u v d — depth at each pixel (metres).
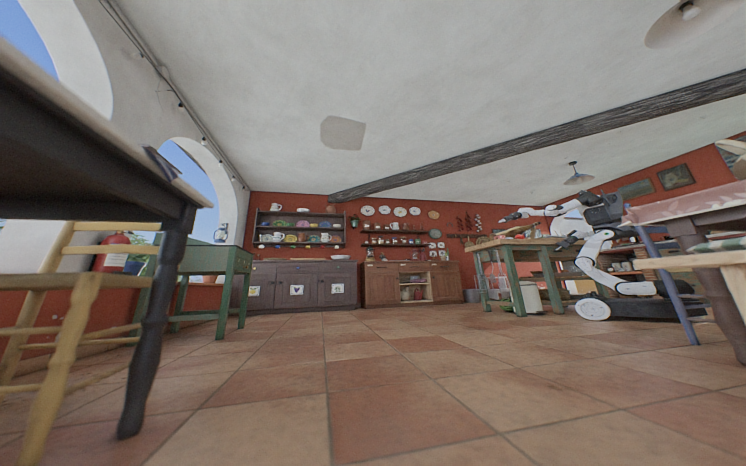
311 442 0.494
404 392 0.711
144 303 1.551
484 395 0.675
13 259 1.059
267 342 1.451
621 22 1.560
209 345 1.422
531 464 0.415
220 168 2.895
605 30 1.607
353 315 2.700
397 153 3.017
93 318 1.286
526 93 2.123
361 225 4.232
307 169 3.347
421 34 1.593
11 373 0.716
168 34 1.542
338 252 3.983
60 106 0.346
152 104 1.674
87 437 0.537
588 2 1.441
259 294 3.145
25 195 0.622
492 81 1.984
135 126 1.530
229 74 1.841
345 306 3.372
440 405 0.627
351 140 2.718
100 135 0.409
